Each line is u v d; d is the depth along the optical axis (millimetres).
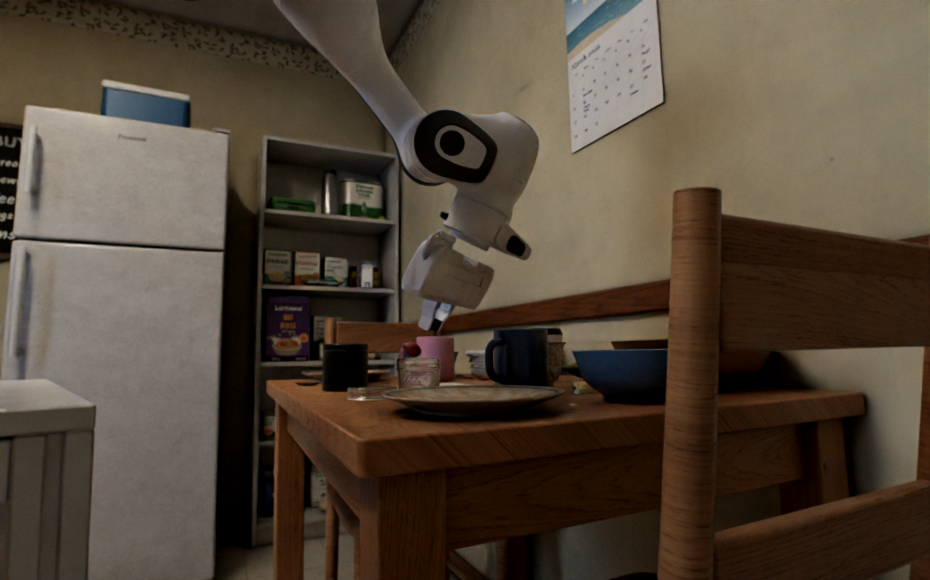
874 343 387
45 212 1614
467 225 702
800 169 766
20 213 1585
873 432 665
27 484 292
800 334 347
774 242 346
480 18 1802
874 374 667
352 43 651
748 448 620
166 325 1727
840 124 716
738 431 561
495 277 1633
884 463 652
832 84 728
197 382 1749
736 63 872
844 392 673
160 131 1784
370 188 2601
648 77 1052
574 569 1217
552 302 1317
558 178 1340
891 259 410
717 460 595
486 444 427
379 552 400
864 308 385
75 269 1633
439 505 425
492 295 1647
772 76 811
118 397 1645
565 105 1322
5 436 289
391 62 2806
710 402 304
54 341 1588
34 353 1562
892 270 408
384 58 726
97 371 1628
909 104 641
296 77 2687
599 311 1151
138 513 1632
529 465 488
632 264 1084
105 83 1905
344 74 711
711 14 921
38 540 293
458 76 1960
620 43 1132
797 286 351
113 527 1599
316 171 2657
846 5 713
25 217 1590
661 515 321
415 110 769
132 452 1644
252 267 2493
